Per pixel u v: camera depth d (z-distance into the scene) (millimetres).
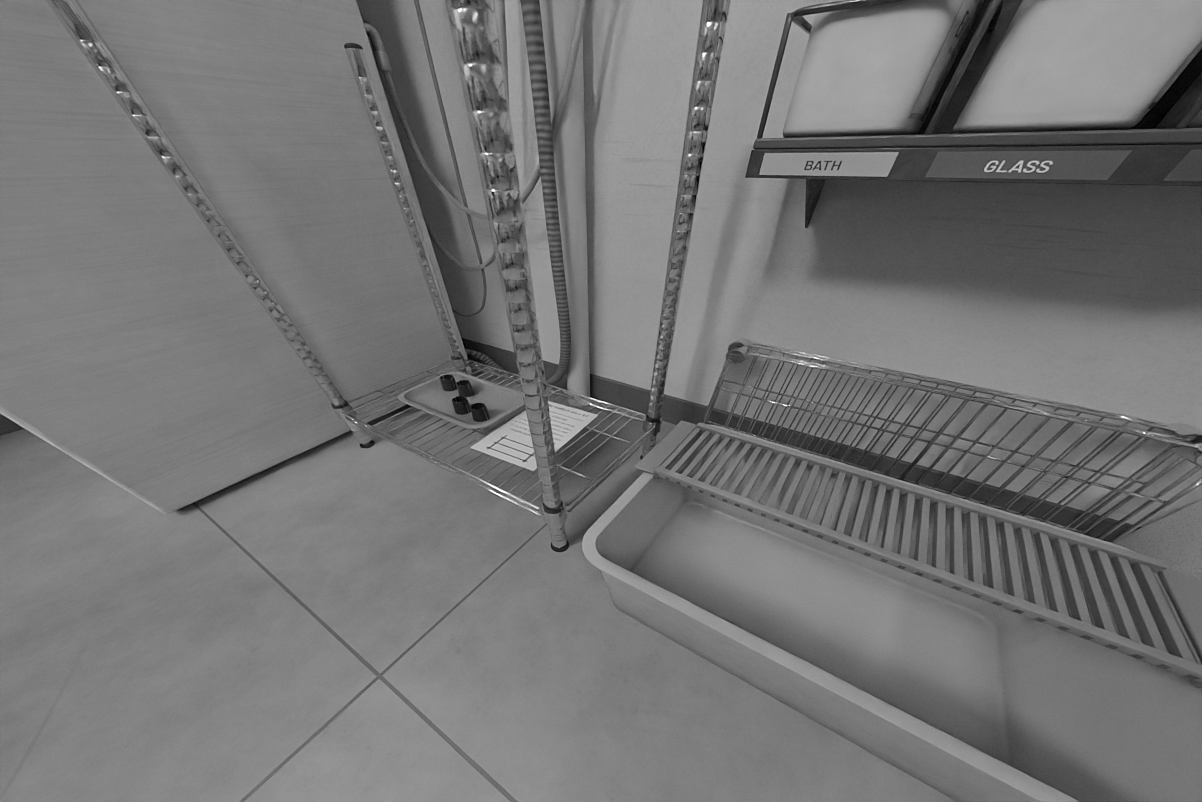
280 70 599
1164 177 304
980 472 700
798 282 653
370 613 599
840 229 577
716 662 518
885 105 362
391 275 875
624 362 981
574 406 1094
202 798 427
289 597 622
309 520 754
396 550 695
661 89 580
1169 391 508
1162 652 348
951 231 517
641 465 574
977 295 545
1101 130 307
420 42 723
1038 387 577
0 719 488
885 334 636
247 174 621
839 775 441
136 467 674
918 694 504
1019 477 672
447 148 842
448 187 910
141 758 456
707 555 681
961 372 615
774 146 415
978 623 580
